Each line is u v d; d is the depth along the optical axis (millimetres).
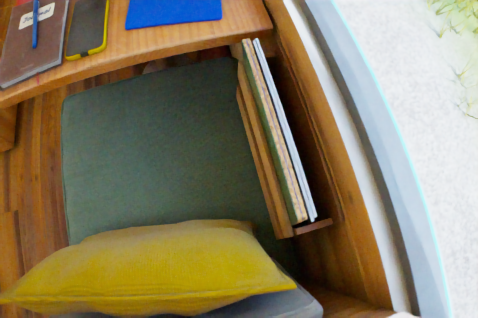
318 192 430
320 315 297
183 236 345
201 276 285
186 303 275
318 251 509
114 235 441
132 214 592
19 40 394
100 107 666
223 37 440
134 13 435
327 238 449
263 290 271
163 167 629
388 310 271
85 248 335
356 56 342
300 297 325
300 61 395
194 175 628
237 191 625
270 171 424
